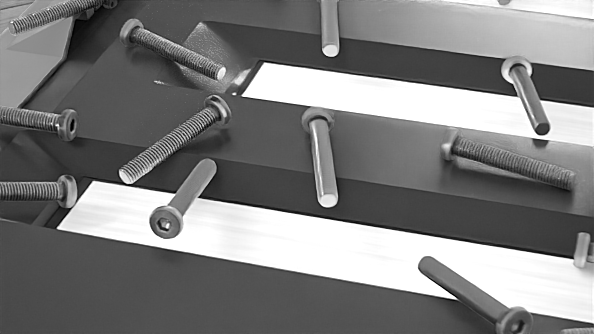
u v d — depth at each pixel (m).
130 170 0.433
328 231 0.422
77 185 0.446
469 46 0.498
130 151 0.449
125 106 0.469
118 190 0.443
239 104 0.469
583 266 0.400
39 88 0.496
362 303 0.379
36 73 0.501
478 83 0.491
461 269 0.404
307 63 0.507
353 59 0.503
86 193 0.442
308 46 0.509
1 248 0.404
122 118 0.463
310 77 0.500
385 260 0.409
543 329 0.368
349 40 0.505
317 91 0.492
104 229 0.425
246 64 0.508
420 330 0.369
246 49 0.514
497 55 0.492
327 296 0.382
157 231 0.404
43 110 0.473
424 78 0.496
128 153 0.449
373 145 0.445
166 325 0.373
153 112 0.466
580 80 0.482
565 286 0.397
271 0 0.533
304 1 0.531
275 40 0.512
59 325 0.374
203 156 0.442
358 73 0.501
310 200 0.431
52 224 0.428
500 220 0.416
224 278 0.390
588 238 0.399
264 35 0.514
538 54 0.492
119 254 0.400
